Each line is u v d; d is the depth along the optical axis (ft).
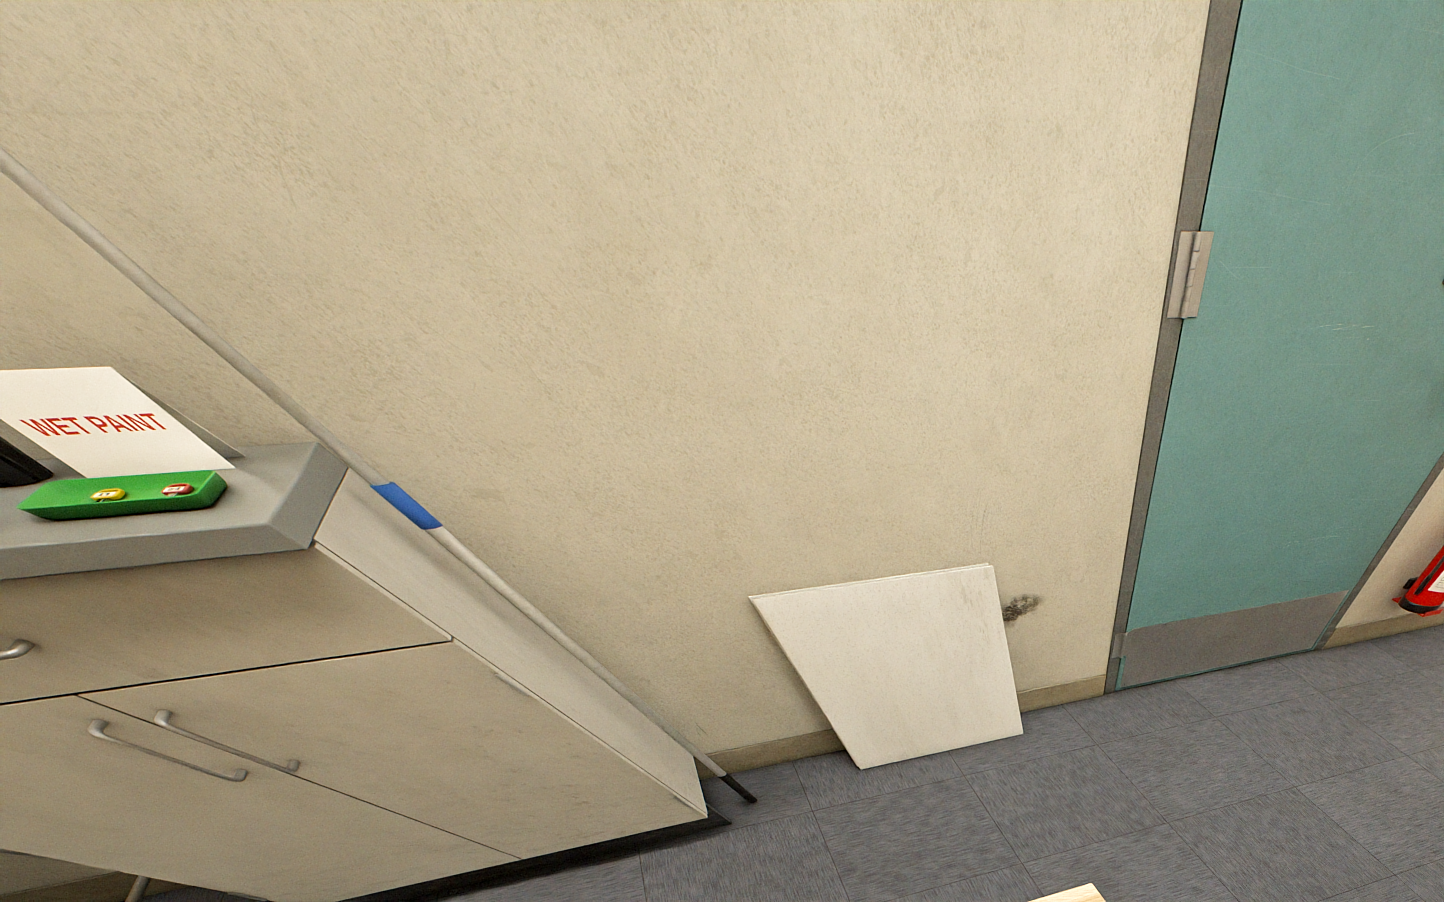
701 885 4.210
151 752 2.281
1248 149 2.372
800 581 3.505
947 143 2.085
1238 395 3.353
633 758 3.447
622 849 4.390
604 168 1.881
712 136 1.896
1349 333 3.239
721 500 2.930
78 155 1.569
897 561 3.608
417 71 1.623
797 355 2.497
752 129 1.910
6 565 1.670
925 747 5.074
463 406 2.285
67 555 1.695
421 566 2.428
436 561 2.556
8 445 1.842
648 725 3.974
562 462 2.561
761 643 3.828
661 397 2.470
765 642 3.832
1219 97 2.205
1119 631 4.985
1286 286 2.902
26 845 2.548
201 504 1.807
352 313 1.978
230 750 2.381
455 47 1.610
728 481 2.861
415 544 2.472
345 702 2.446
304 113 1.623
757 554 3.256
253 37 1.506
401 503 2.274
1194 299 2.811
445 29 1.582
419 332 2.069
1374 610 6.159
